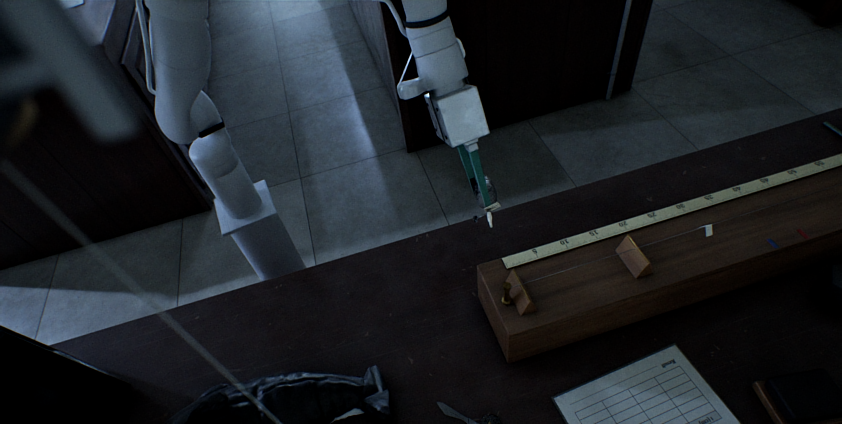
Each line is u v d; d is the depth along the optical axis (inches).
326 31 133.08
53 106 70.65
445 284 33.69
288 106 111.92
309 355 31.55
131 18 81.82
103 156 78.55
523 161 89.90
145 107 75.75
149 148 79.71
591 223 35.42
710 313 29.76
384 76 103.68
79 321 79.56
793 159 36.79
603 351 29.11
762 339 28.31
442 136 30.83
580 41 87.16
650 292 26.92
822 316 28.72
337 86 114.60
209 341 33.26
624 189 37.10
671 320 29.81
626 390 27.37
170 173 84.28
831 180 29.96
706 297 29.68
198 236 88.56
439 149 95.21
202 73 32.15
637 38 90.09
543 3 79.70
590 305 26.66
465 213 83.54
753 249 27.56
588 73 93.05
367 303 33.54
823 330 28.18
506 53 84.82
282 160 99.49
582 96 96.95
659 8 117.93
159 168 82.97
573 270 28.25
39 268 88.70
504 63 86.23
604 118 94.64
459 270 34.29
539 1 79.24
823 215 28.40
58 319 80.42
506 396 28.15
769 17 109.30
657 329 29.55
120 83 2.70
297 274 36.00
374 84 113.06
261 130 107.24
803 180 30.24
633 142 89.28
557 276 28.13
